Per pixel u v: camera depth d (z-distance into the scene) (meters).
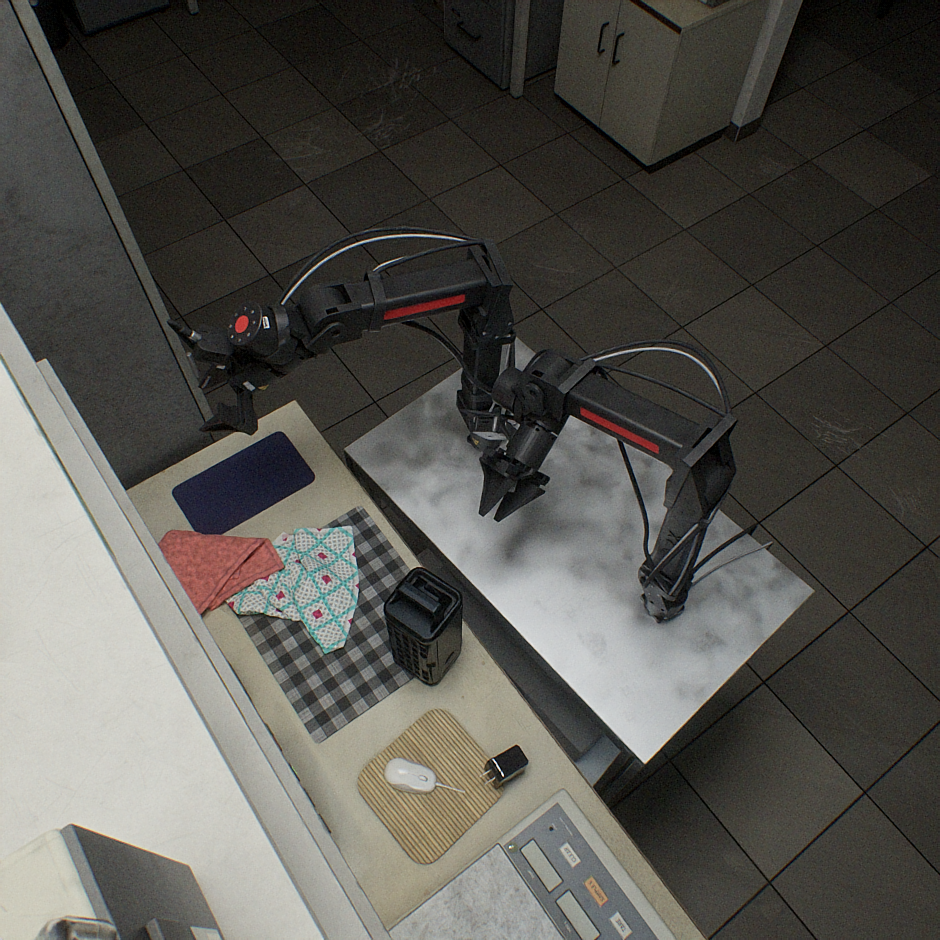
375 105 3.339
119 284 1.194
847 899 1.880
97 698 0.387
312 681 1.310
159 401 1.418
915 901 1.880
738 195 3.092
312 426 1.564
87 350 1.246
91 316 1.205
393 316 1.120
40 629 0.404
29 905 0.224
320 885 0.590
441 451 1.530
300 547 1.410
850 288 2.856
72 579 0.418
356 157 3.173
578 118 3.314
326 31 3.601
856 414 2.579
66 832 0.235
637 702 1.295
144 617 0.409
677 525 1.131
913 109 3.378
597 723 1.316
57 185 1.031
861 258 2.932
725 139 3.261
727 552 1.431
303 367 2.644
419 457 1.522
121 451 1.451
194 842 0.356
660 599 1.281
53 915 0.223
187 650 0.678
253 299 2.790
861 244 2.968
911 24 3.695
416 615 1.137
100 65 3.452
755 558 1.426
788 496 2.423
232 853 0.354
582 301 2.806
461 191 3.084
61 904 0.224
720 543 1.440
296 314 1.104
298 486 1.494
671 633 1.354
